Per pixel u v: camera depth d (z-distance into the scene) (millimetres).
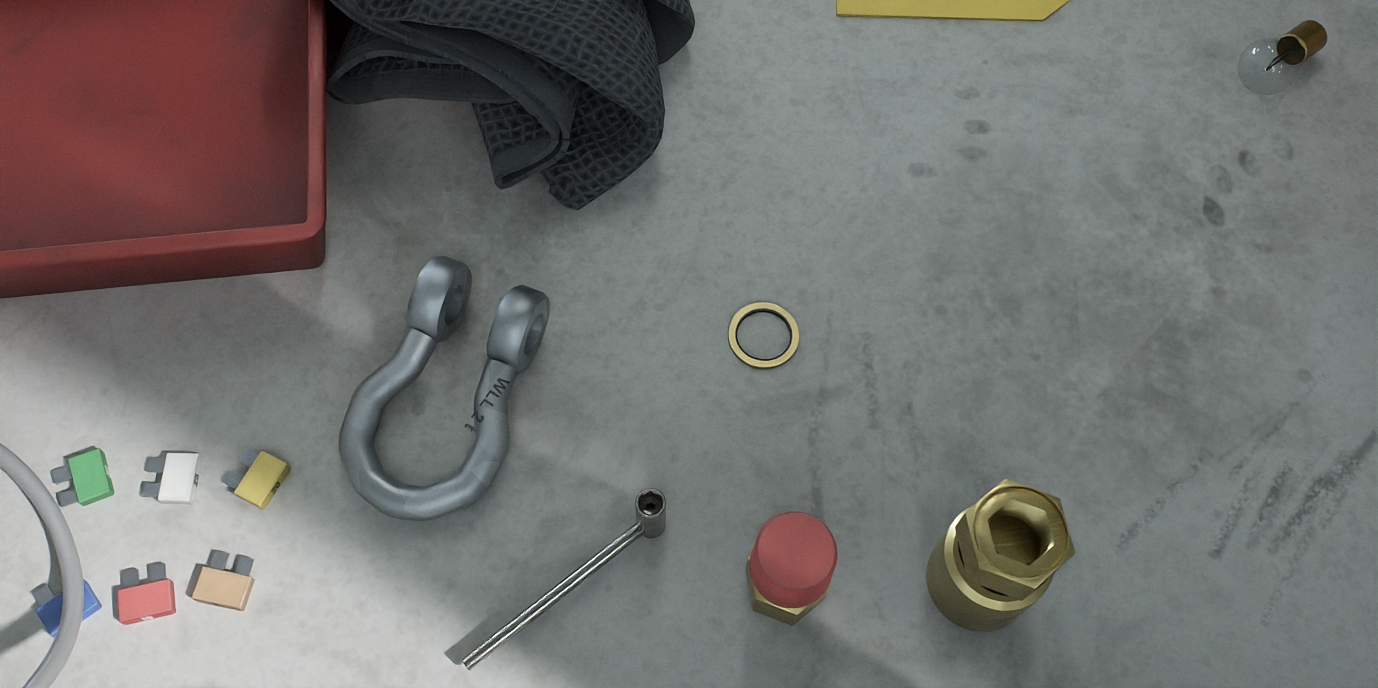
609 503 491
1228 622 476
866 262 536
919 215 546
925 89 573
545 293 528
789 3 592
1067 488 496
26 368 510
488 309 524
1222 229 546
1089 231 544
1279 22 592
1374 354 522
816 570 433
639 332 521
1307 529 491
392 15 510
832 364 517
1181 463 501
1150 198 551
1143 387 515
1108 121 568
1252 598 479
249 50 572
